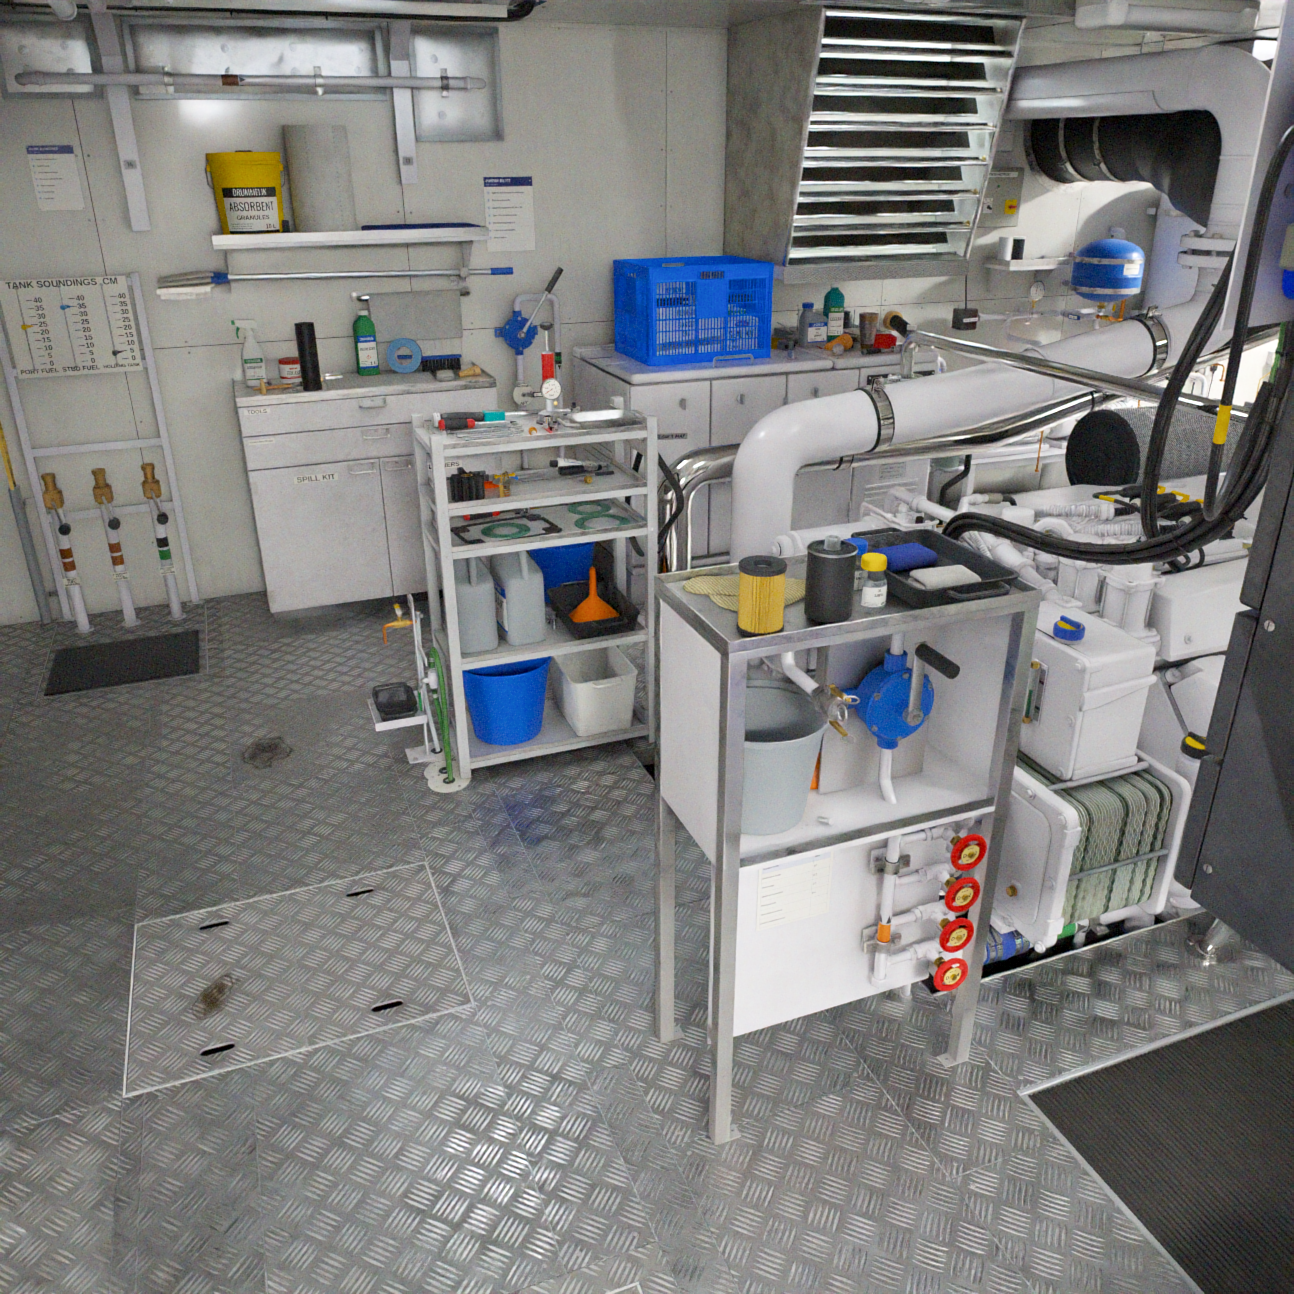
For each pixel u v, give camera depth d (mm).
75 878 2791
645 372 4107
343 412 4068
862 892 2059
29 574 4210
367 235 3977
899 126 4172
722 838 1743
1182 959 2484
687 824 1896
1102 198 5428
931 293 5282
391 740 3451
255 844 2928
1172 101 3586
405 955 2516
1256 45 4837
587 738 3336
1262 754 652
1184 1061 2203
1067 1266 1794
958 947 2033
